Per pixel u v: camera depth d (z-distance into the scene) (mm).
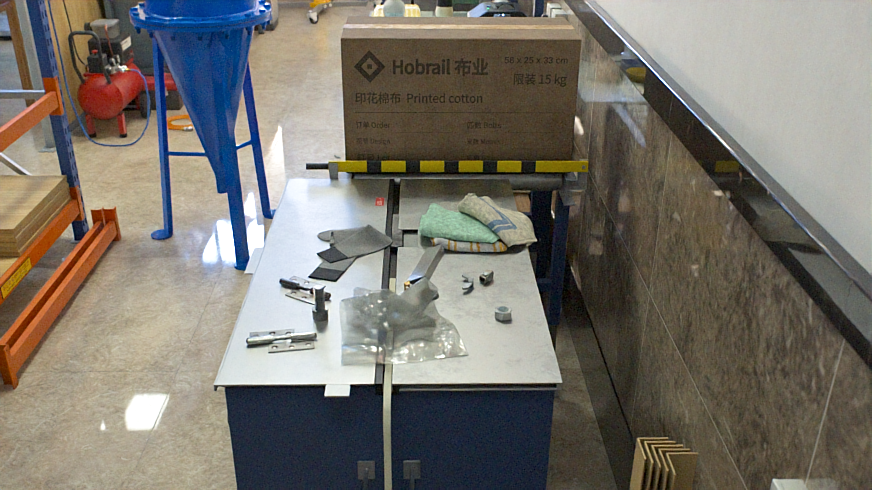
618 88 2248
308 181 2174
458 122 2170
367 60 2092
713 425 1534
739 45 1460
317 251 1820
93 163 4345
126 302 3097
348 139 2183
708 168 1529
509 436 1462
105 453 2358
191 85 3158
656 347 1897
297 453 1468
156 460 2334
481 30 2155
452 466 1489
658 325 1881
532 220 2878
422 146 2196
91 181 4129
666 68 1885
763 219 1287
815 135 1183
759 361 1328
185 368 2728
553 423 2495
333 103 5311
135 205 3877
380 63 2096
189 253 3452
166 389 2626
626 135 2164
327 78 5827
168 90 5089
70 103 4752
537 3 3249
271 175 4221
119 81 4625
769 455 1291
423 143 2193
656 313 1897
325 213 1998
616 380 2277
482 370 1430
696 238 1625
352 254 1794
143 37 5274
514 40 2079
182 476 2279
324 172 4264
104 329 2932
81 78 4501
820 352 1128
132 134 4751
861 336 1005
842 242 1109
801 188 1226
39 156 4428
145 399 2580
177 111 5134
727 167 1436
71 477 2271
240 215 3303
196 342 2864
